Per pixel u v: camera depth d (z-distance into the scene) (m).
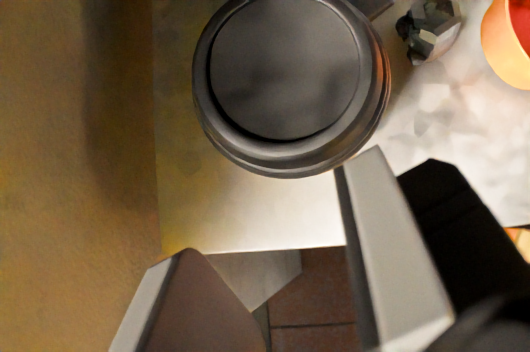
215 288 0.069
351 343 1.050
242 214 0.252
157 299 0.056
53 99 0.263
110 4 0.338
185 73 0.268
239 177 0.254
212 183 0.257
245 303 0.615
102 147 0.316
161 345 0.050
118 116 0.342
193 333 0.057
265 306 1.100
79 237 0.277
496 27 0.195
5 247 0.210
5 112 0.220
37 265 0.233
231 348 0.063
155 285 0.060
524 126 0.223
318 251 1.090
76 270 0.269
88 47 0.306
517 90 0.225
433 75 0.236
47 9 0.259
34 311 0.223
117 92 0.343
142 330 0.051
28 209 0.232
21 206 0.226
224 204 0.255
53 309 0.240
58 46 0.270
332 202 0.242
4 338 0.196
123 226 0.333
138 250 0.351
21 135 0.232
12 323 0.204
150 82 0.403
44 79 0.255
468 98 0.231
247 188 0.253
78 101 0.291
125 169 0.346
